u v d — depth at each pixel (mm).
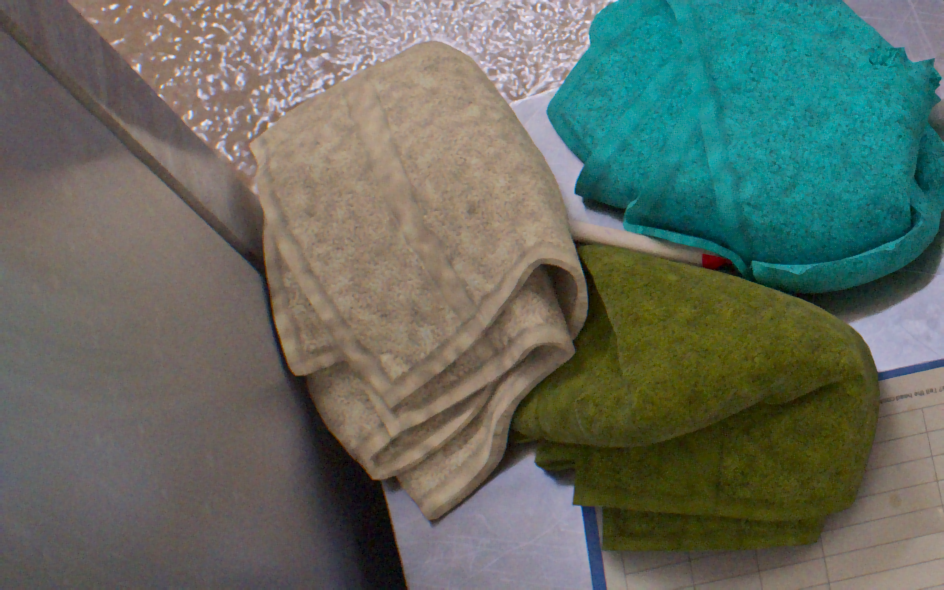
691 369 1034
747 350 1043
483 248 1082
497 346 1094
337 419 1115
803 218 1101
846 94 1115
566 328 1074
